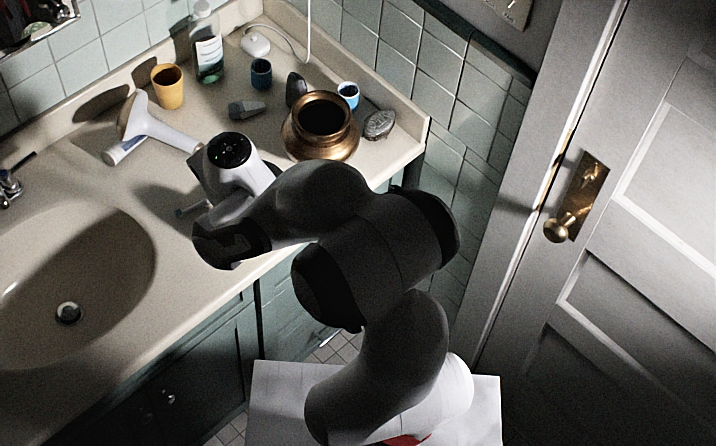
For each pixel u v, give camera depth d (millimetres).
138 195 1918
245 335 2083
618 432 2183
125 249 1972
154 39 2012
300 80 1988
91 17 1831
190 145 1951
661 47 1379
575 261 1879
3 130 1864
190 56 2125
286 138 1897
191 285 1809
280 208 1192
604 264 1830
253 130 2024
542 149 1708
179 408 2111
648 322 1834
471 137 1879
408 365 1111
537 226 1908
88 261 1986
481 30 1672
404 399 1198
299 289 1072
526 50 1611
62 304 1925
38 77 1836
